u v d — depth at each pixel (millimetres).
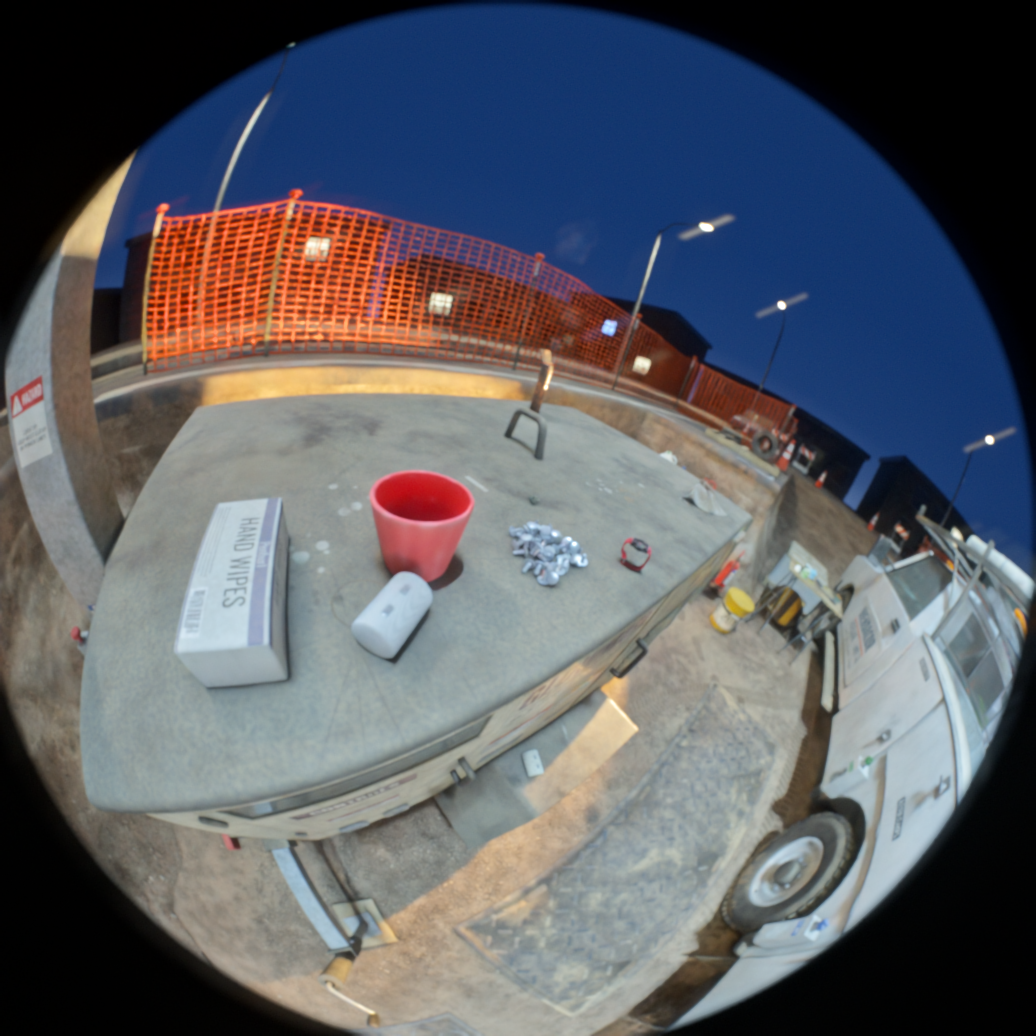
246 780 128
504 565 408
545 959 425
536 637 324
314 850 691
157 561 228
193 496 333
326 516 392
